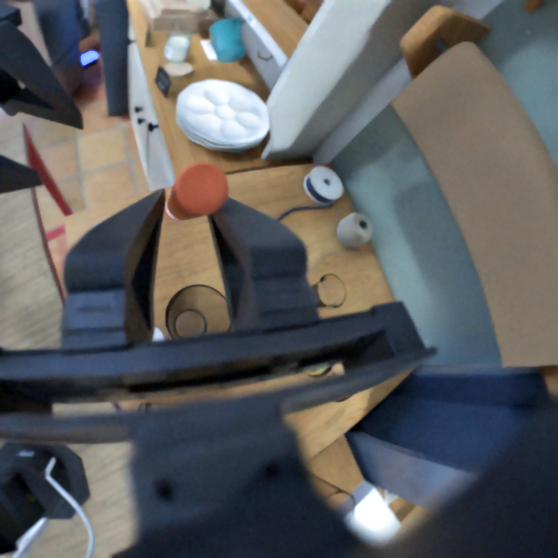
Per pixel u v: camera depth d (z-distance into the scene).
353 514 0.301
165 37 0.603
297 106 0.452
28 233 0.396
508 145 0.209
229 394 0.401
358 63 0.368
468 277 0.426
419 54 0.262
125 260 0.063
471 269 0.416
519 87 0.224
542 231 0.208
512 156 0.210
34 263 0.394
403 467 0.364
